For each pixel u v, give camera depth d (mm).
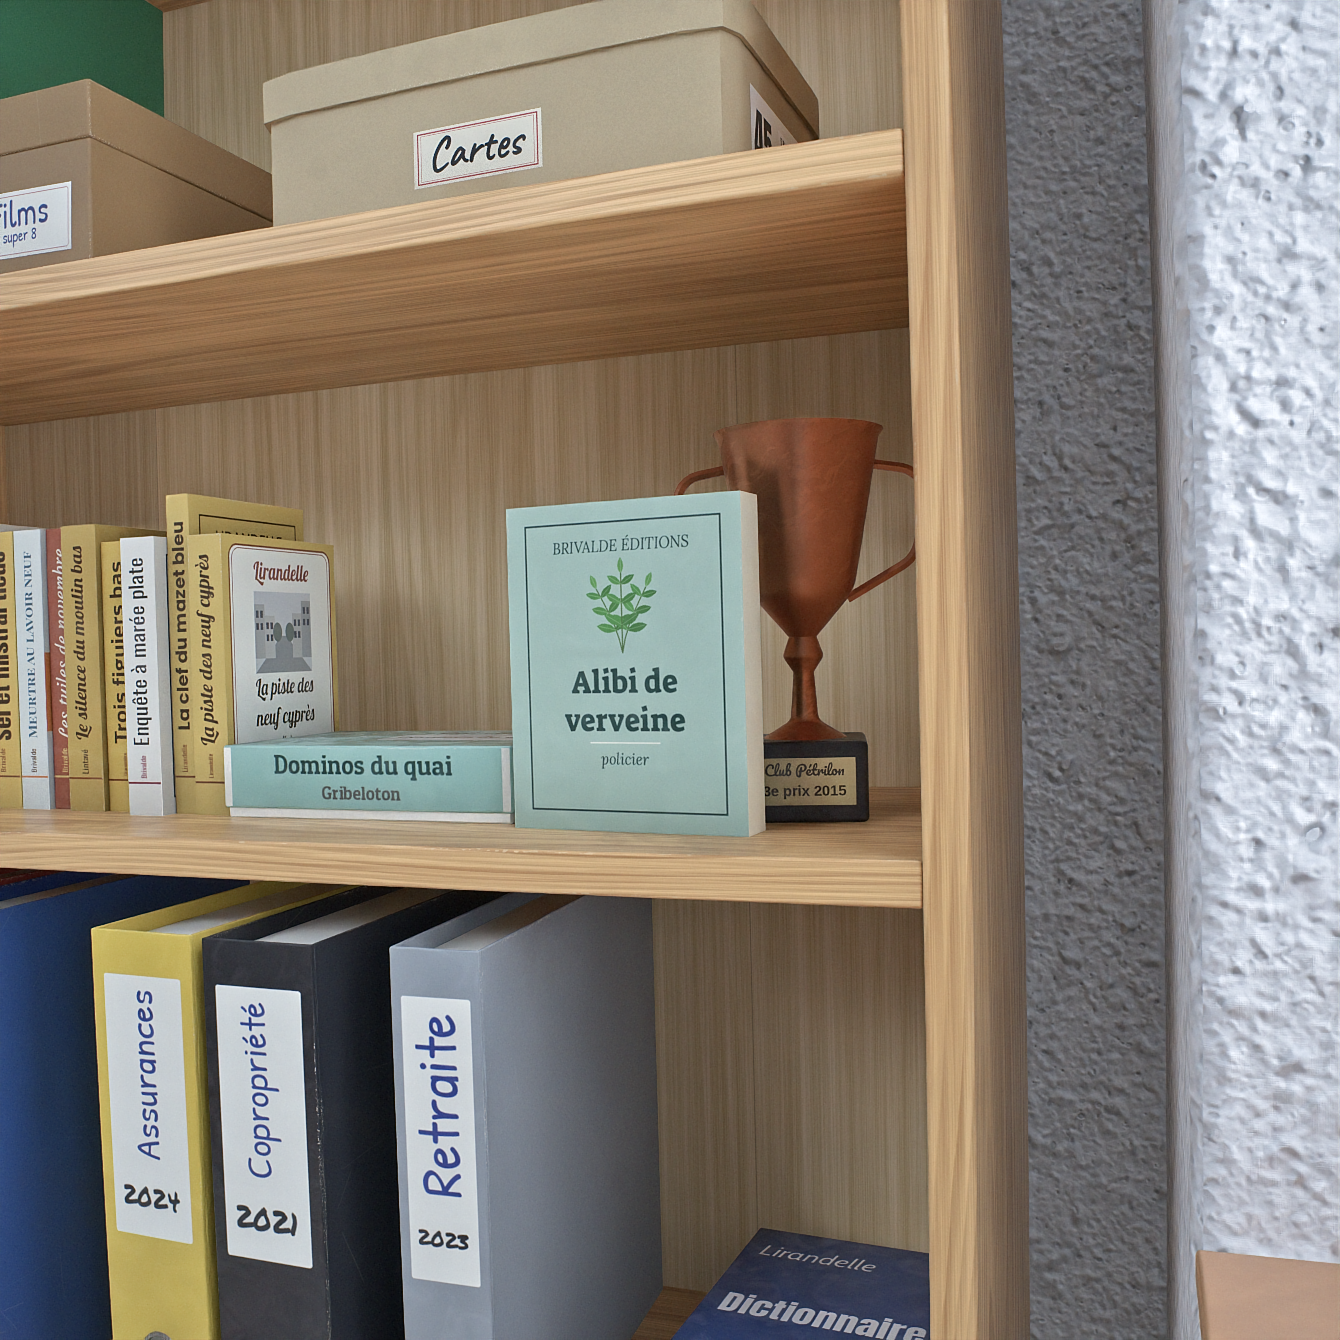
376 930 754
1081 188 859
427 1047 680
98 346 858
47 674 881
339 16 1016
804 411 901
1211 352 469
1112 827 864
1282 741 464
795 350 902
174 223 869
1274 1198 469
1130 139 848
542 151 700
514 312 808
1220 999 475
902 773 886
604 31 681
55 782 883
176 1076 730
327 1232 700
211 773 827
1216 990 476
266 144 1041
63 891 926
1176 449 522
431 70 719
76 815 843
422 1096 682
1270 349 462
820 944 908
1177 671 566
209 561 822
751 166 606
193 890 982
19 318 780
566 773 720
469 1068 673
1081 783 870
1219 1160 477
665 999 948
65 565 864
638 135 679
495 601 984
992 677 683
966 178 621
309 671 906
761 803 693
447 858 670
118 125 817
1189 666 484
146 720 832
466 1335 679
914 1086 889
